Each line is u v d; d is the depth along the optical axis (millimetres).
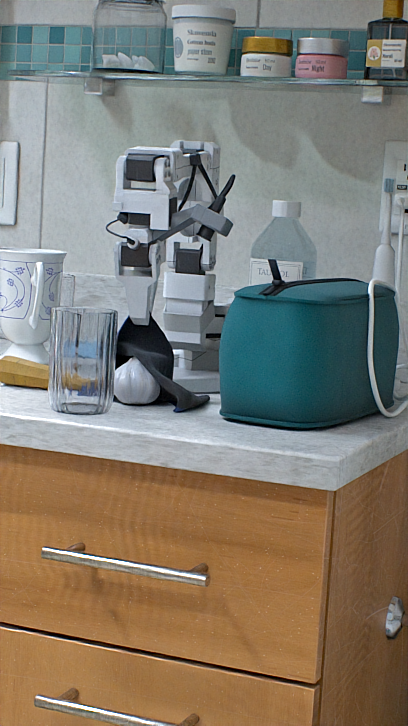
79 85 1912
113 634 1359
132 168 1422
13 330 1662
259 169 1824
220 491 1302
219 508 1304
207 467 1277
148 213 1423
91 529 1358
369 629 1438
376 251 1673
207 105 1843
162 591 1335
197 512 1313
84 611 1369
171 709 1343
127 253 1420
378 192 1766
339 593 1321
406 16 1732
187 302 1595
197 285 1586
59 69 1921
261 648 1301
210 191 1571
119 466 1340
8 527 1394
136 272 1441
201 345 1597
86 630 1371
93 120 1909
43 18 1924
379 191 1766
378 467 1405
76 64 1912
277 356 1344
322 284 1421
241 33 1816
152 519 1332
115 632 1358
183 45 1737
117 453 1311
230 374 1370
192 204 1579
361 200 1776
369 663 1452
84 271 1935
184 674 1334
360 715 1440
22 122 1951
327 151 1787
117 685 1363
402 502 1512
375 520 1415
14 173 1955
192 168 1493
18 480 1385
